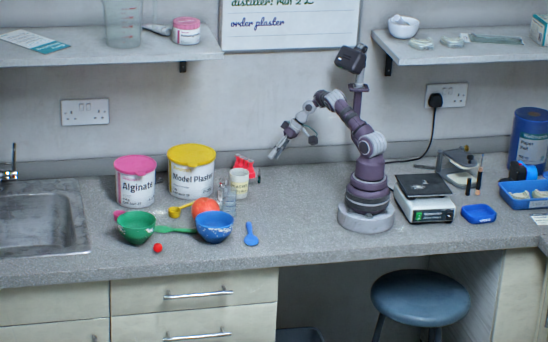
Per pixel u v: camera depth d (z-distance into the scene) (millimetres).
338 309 4230
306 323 4223
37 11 3504
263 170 3865
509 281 3647
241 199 3665
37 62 3281
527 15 3899
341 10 3721
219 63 3713
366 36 3793
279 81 3788
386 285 3723
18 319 3293
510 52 3645
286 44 3726
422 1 3787
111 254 3313
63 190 3656
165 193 3677
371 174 3457
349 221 3497
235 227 3495
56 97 3633
